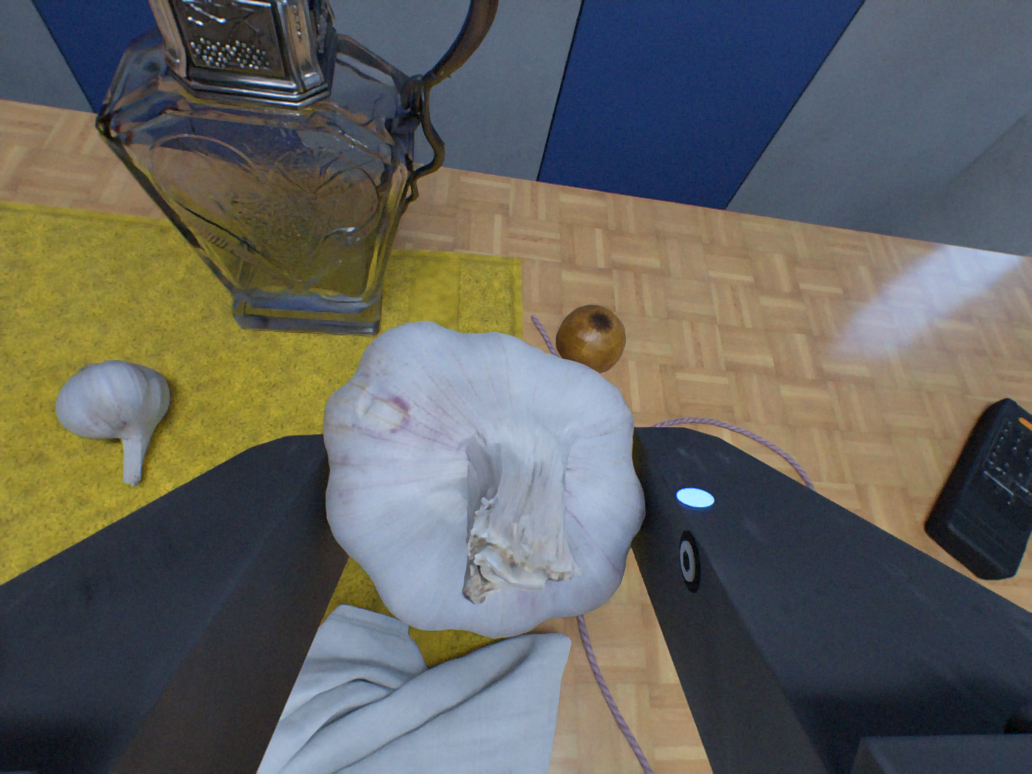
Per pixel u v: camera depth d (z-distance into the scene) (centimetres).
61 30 63.4
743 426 44.4
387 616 32.2
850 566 6.8
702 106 70.5
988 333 54.8
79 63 66.8
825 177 80.1
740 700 6.0
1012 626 5.8
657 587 9.3
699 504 8.1
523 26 62.2
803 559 6.9
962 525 41.1
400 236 46.6
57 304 37.9
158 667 5.4
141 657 5.5
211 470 9.3
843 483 43.7
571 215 51.4
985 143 74.7
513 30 62.6
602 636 35.1
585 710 33.1
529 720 29.1
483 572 5.0
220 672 6.1
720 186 81.8
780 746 5.1
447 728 27.9
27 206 40.8
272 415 37.2
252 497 8.4
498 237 48.5
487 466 7.0
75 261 39.5
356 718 27.7
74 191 42.6
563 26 62.1
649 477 9.7
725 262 52.4
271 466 9.4
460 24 62.1
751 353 48.0
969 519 41.5
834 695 5.0
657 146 75.9
